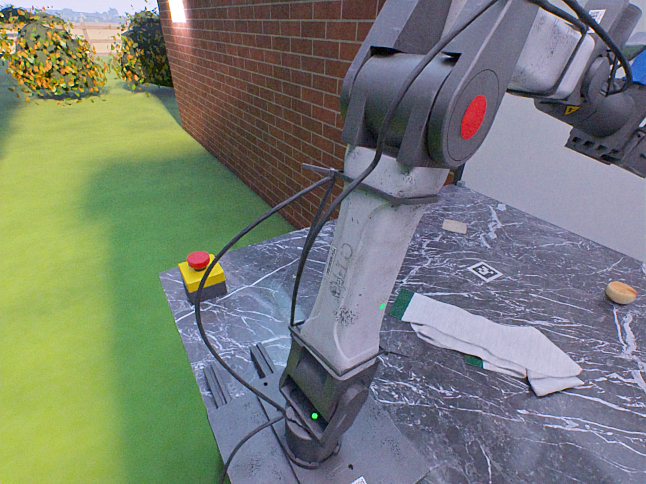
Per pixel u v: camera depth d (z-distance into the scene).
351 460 0.364
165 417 1.237
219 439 0.389
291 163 2.163
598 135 0.437
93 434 1.180
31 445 1.145
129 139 4.109
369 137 0.242
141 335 1.556
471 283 0.680
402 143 0.206
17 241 2.183
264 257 0.738
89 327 1.589
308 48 1.650
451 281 0.684
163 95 6.597
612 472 0.393
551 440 0.422
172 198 2.769
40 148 3.745
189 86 3.663
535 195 0.915
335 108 1.609
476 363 0.514
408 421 0.438
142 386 1.340
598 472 0.393
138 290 1.815
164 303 1.737
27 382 1.342
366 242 0.244
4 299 1.733
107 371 1.393
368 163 0.232
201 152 3.765
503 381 0.492
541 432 0.430
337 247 0.268
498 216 0.928
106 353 1.468
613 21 0.351
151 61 5.960
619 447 0.417
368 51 0.227
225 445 0.383
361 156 0.236
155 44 6.027
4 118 4.809
